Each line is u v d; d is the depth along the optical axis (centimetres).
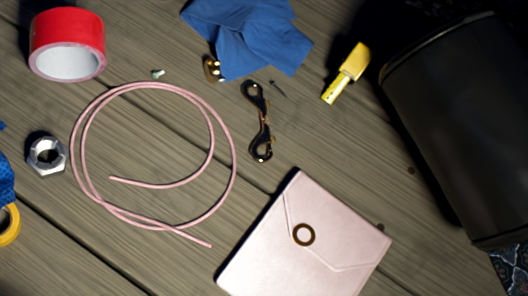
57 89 66.6
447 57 51.1
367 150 64.5
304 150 64.4
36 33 60.1
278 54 68.2
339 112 66.1
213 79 66.0
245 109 66.1
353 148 64.5
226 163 64.4
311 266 58.5
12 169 63.1
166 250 60.2
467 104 50.1
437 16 137.9
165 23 70.0
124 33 69.4
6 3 70.8
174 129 65.9
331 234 59.3
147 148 64.1
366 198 62.5
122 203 61.9
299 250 59.1
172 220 61.3
